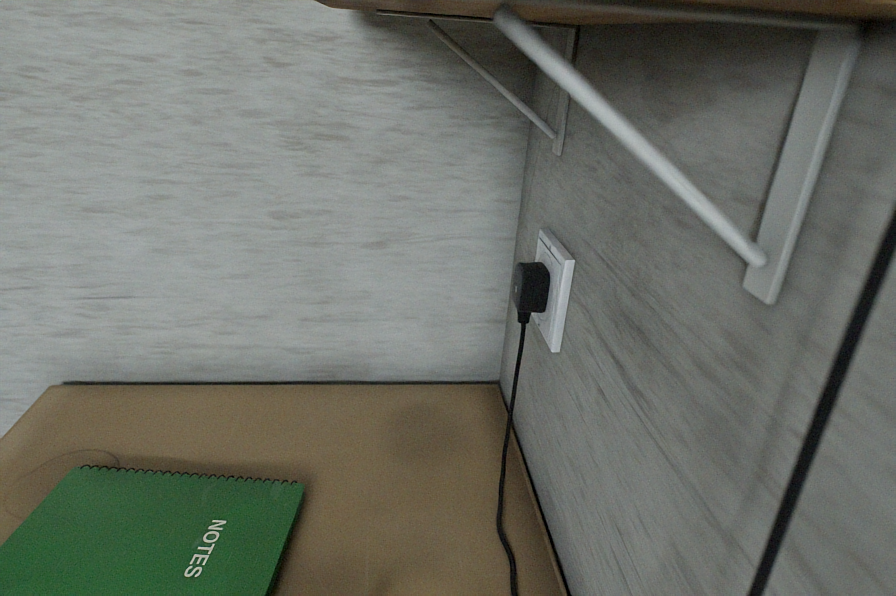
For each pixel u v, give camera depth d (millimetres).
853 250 193
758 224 241
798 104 213
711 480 271
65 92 549
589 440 425
